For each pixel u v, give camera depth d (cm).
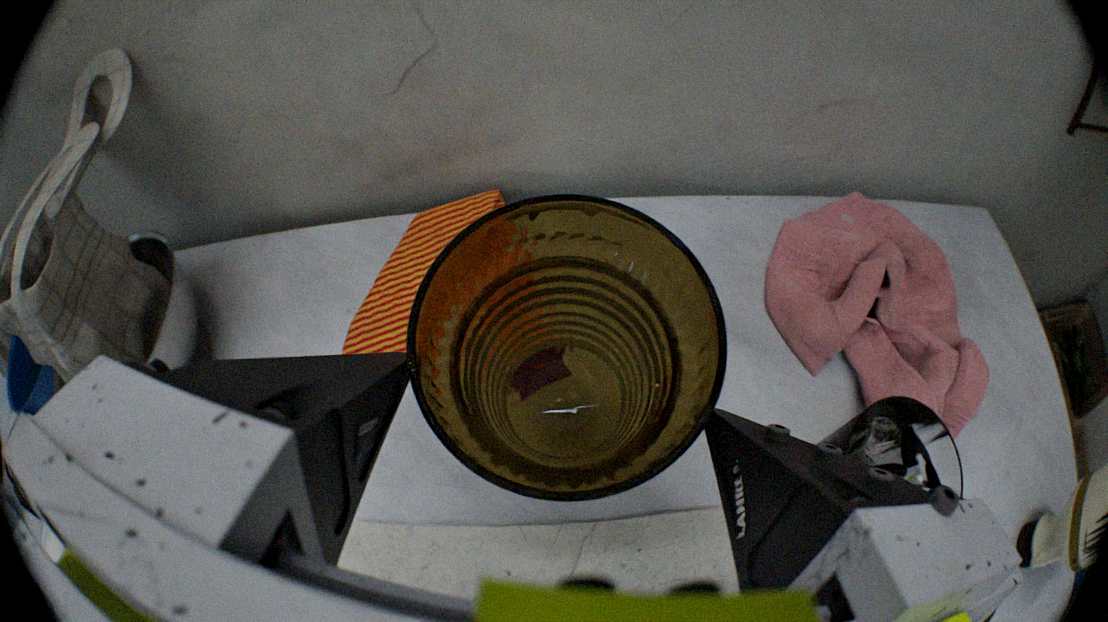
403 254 33.1
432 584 21.8
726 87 28.7
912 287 29.4
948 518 5.4
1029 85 22.1
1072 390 54.6
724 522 23.2
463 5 22.7
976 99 25.9
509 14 23.5
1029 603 15.3
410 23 23.2
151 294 23.4
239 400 5.5
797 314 27.3
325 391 7.2
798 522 7.0
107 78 18.1
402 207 37.9
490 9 23.1
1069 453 21.1
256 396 5.9
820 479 7.7
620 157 34.7
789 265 31.6
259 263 33.8
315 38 22.8
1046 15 14.0
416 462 25.7
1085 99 18.7
